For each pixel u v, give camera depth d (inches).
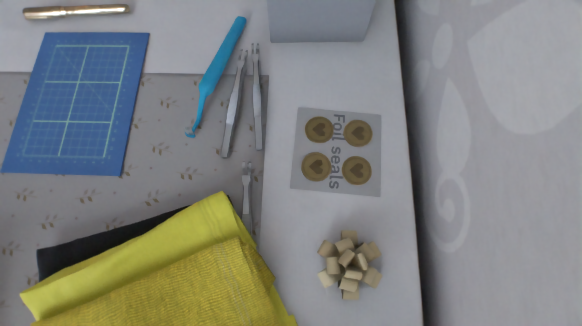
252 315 10.28
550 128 6.65
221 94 13.54
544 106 6.83
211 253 10.38
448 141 11.24
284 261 11.48
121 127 12.96
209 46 14.31
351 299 10.61
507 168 8.03
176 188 12.28
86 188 12.28
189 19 14.77
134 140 12.90
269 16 12.74
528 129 7.31
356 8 12.42
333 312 10.96
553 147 6.56
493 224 8.53
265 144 12.86
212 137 12.94
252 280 10.29
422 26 13.79
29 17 14.45
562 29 6.35
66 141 12.77
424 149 13.33
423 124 13.50
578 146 5.95
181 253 10.81
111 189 12.27
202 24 14.68
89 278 9.84
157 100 13.46
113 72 13.76
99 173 12.36
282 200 12.16
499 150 8.37
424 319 12.76
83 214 11.95
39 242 11.64
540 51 6.96
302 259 11.50
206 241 10.87
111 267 10.00
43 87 13.55
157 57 14.13
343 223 11.89
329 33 13.80
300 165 12.54
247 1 15.10
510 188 7.89
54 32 14.44
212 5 15.03
